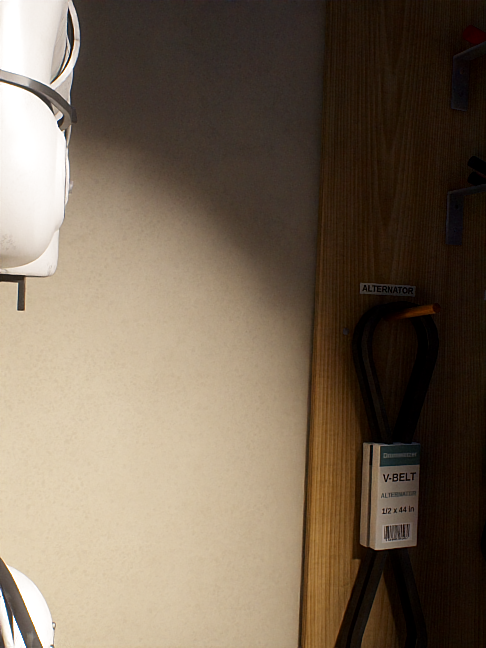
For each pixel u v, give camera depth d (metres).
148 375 0.846
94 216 0.816
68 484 0.814
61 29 0.337
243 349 0.892
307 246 0.922
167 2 0.841
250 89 0.885
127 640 0.846
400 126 0.953
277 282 0.907
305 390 0.927
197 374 0.869
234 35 0.875
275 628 0.920
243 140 0.883
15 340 0.787
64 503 0.813
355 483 0.942
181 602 0.870
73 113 0.549
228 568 0.893
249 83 0.884
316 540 0.922
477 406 1.016
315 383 0.917
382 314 0.907
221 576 0.889
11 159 0.271
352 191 0.927
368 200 0.937
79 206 0.809
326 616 0.931
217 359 0.879
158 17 0.838
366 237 0.938
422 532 0.986
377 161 0.941
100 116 0.815
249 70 0.884
